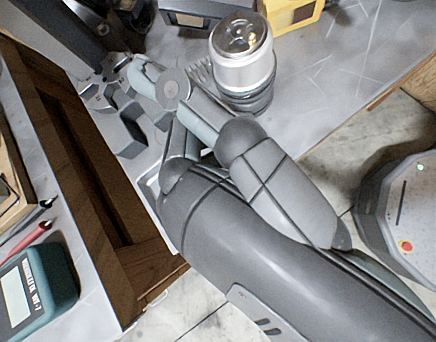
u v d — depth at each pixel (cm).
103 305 21.3
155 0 40.2
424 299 84.1
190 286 106.0
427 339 5.5
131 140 29.7
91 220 26.9
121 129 30.5
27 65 45.4
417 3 28.5
